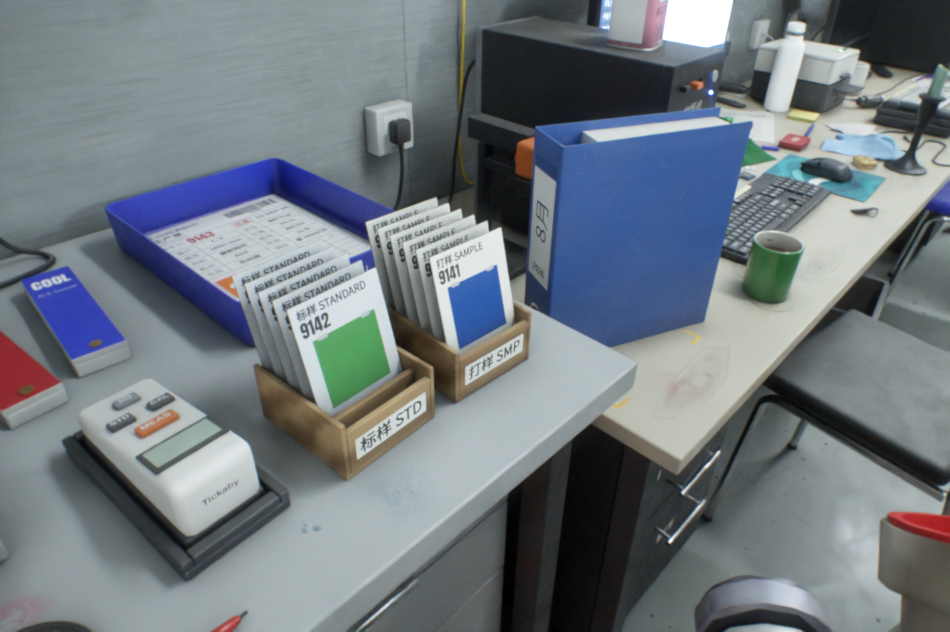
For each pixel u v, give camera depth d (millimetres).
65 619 441
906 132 1854
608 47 1017
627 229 858
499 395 642
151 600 454
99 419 524
